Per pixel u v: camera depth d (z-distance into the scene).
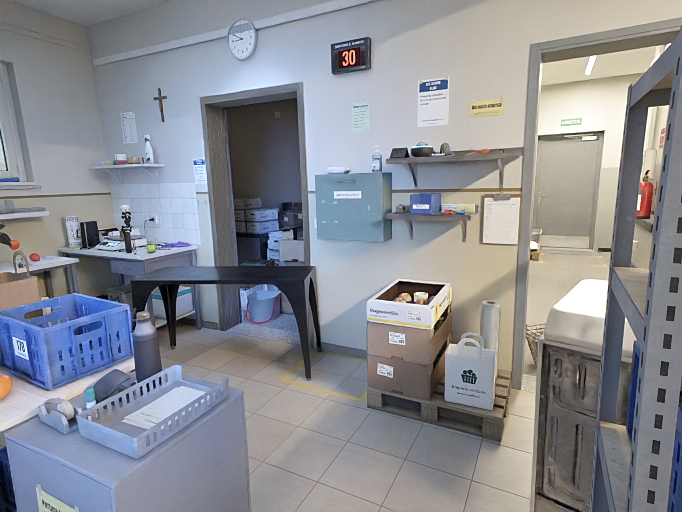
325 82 3.038
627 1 2.178
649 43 2.297
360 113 2.952
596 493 1.025
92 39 4.114
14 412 1.280
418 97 2.745
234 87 3.427
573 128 7.316
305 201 3.292
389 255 3.041
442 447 2.205
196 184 3.819
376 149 2.847
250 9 3.226
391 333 2.427
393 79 2.802
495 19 2.463
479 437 2.282
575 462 1.430
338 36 2.931
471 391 2.311
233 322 4.089
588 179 7.515
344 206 2.931
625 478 0.805
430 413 2.399
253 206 5.682
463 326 2.875
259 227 5.442
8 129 3.653
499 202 2.613
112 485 0.990
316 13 2.952
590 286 1.720
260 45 3.240
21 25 3.643
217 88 3.510
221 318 3.966
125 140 4.158
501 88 2.509
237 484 1.397
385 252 3.052
